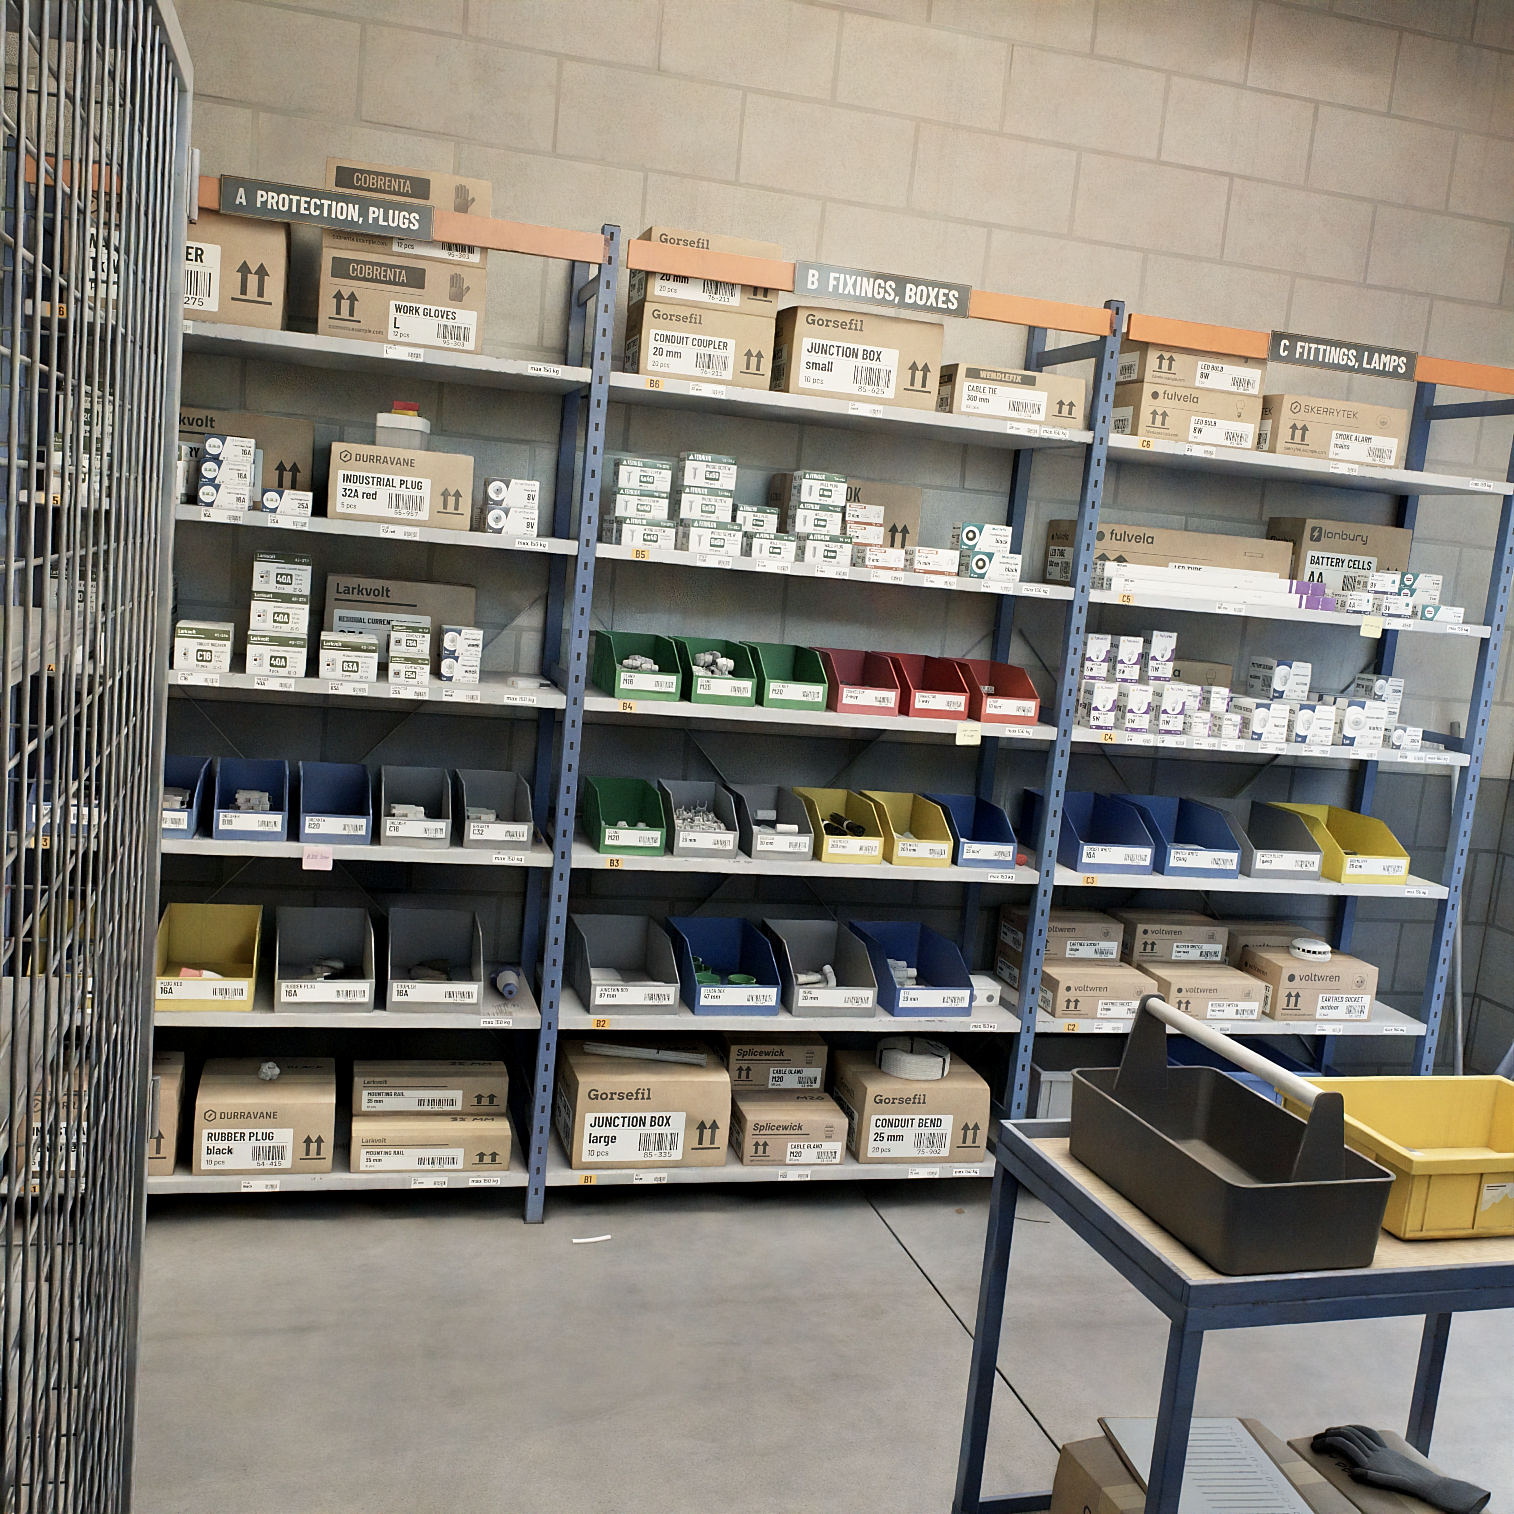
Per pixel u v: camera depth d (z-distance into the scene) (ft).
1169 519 13.970
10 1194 2.717
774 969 12.361
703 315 11.195
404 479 10.834
